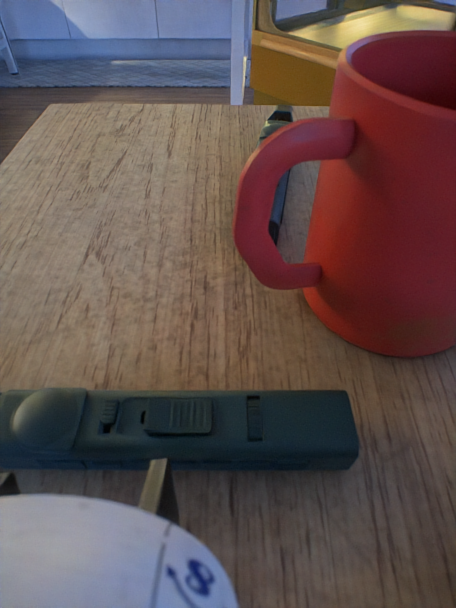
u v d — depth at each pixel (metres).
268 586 0.107
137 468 0.121
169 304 0.178
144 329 0.168
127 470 0.129
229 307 0.176
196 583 0.056
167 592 0.051
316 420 0.120
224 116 0.313
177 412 0.120
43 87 2.363
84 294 0.182
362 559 0.112
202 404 0.122
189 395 0.126
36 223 0.218
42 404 0.120
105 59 2.693
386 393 0.148
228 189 0.241
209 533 0.116
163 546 0.058
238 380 0.151
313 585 0.107
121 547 0.055
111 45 2.626
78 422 0.118
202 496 0.123
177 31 2.500
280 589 0.107
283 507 0.121
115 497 0.123
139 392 0.127
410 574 0.109
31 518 0.057
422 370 0.154
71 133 0.293
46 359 0.158
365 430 0.138
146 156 0.269
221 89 2.326
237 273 0.191
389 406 0.144
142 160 0.265
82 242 0.207
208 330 0.168
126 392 0.127
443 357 0.158
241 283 0.187
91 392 0.127
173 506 0.091
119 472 0.128
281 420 0.120
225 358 0.158
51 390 0.124
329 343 0.163
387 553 0.112
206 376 0.153
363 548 0.113
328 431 0.117
